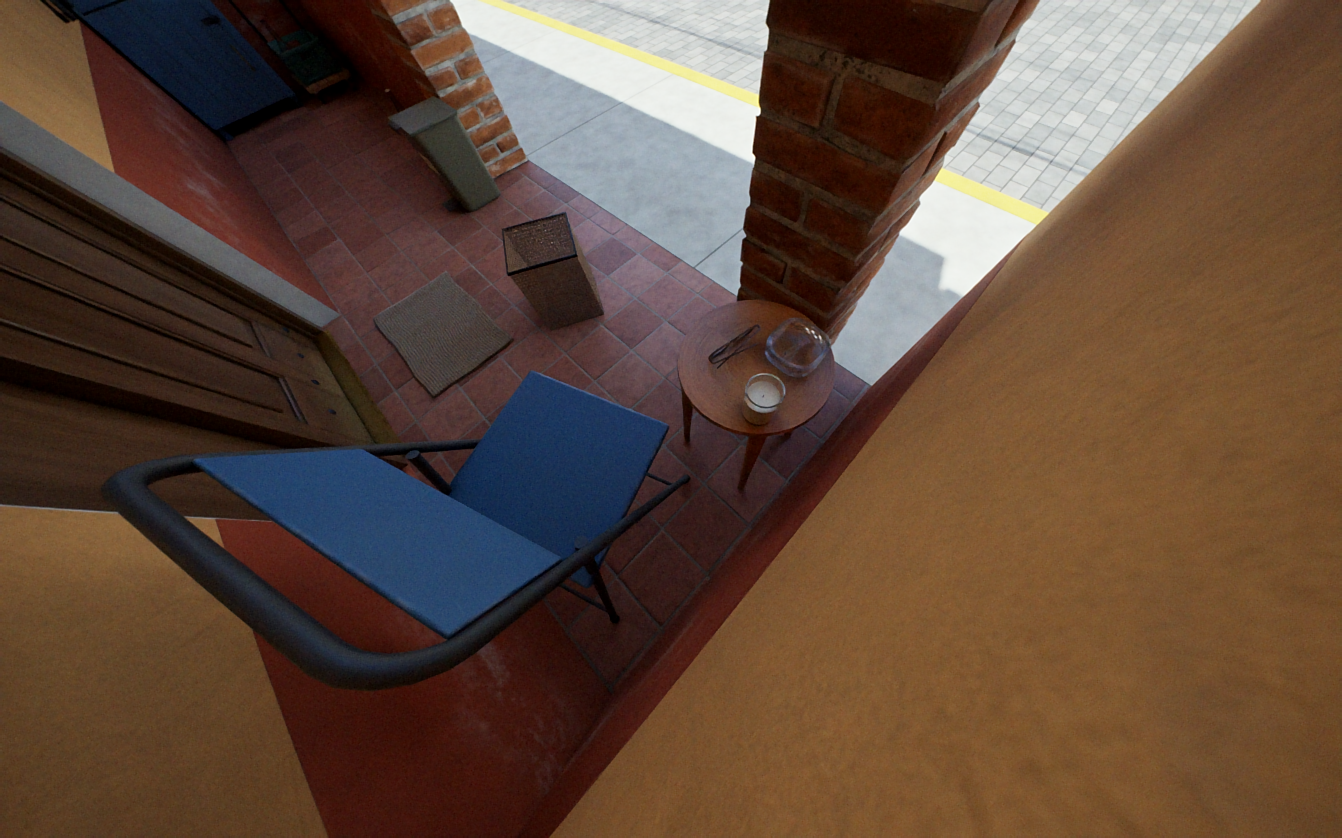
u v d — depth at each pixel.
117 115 1.112
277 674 0.360
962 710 0.073
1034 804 0.051
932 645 0.094
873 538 0.185
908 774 0.072
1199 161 0.171
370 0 1.186
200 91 1.946
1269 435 0.060
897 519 0.177
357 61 2.164
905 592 0.123
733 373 0.617
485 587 0.298
